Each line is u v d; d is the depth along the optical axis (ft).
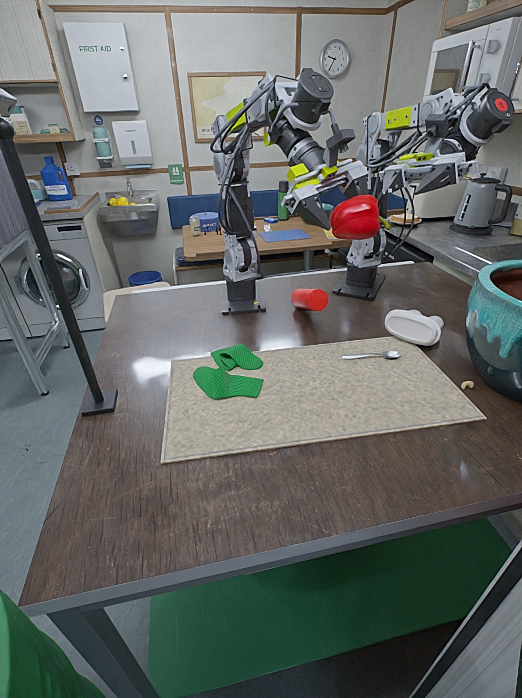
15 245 6.537
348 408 2.199
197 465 1.886
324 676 3.401
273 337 2.953
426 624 3.101
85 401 2.285
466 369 2.514
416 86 7.607
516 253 4.910
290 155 2.151
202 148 9.081
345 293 3.565
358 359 2.633
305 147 2.083
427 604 3.227
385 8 8.258
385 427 2.058
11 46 6.655
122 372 2.603
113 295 6.803
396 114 2.675
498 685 1.306
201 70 8.232
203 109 8.606
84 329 9.085
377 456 1.901
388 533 1.643
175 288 3.890
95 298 8.702
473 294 2.215
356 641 3.016
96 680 3.422
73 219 7.691
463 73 4.594
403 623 3.112
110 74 7.572
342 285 3.720
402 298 3.498
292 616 3.181
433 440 1.982
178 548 1.524
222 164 2.849
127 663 2.033
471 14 4.770
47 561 1.493
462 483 1.748
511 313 1.918
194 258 6.511
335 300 3.503
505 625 1.234
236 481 1.796
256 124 2.502
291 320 3.188
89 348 8.471
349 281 3.698
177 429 2.092
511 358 2.001
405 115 2.595
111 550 1.524
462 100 2.228
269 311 3.347
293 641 3.029
